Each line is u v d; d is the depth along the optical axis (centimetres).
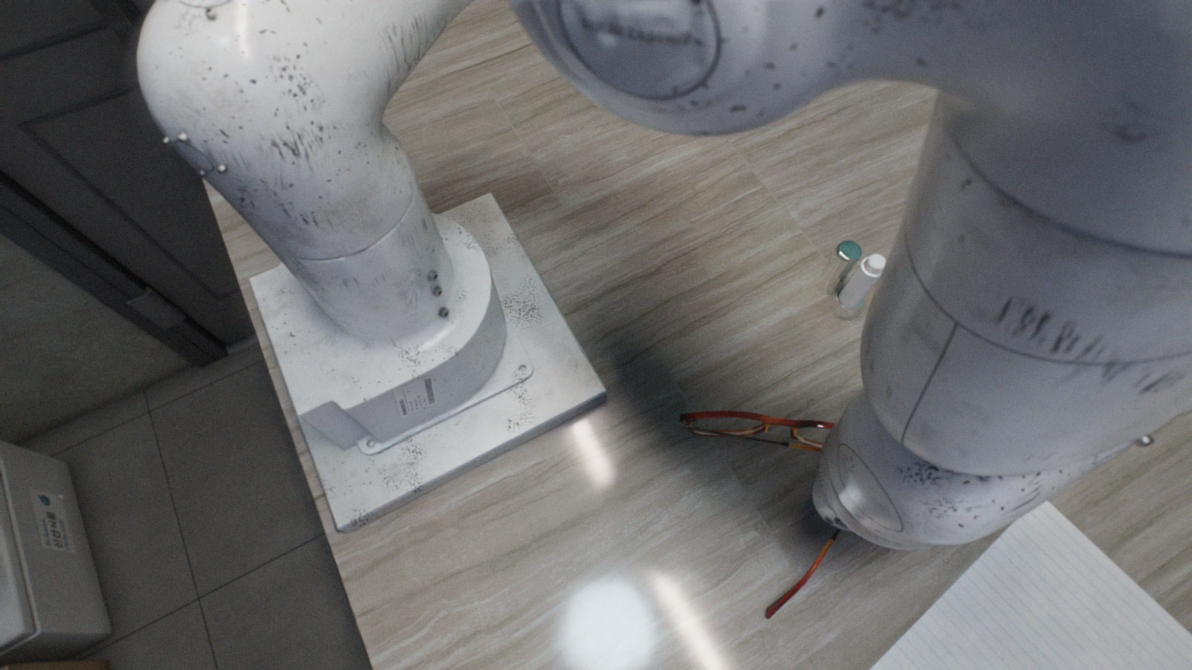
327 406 37.7
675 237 53.1
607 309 50.3
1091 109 9.4
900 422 19.9
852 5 9.8
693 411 46.7
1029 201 11.4
